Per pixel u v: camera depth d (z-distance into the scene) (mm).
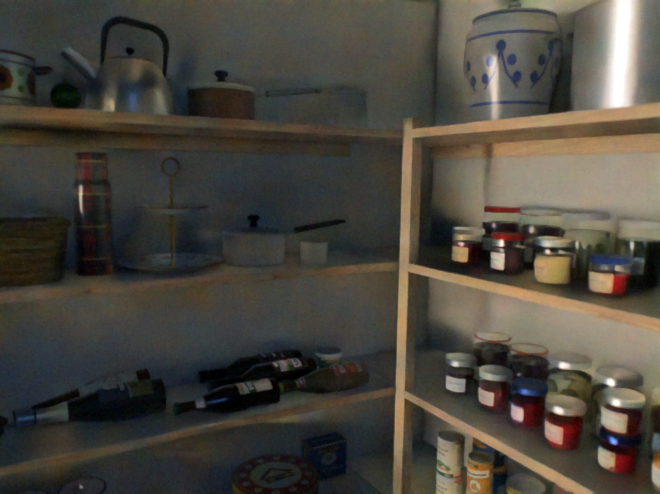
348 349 1851
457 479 1566
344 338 1839
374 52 1768
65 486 1421
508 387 1424
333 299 1801
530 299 1169
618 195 1353
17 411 1319
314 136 1479
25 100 1127
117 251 1466
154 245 1510
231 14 1538
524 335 1623
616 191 1357
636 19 1010
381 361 1806
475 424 1352
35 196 1360
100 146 1395
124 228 1468
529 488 1515
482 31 1317
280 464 1657
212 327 1616
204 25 1506
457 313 1862
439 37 1869
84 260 1268
